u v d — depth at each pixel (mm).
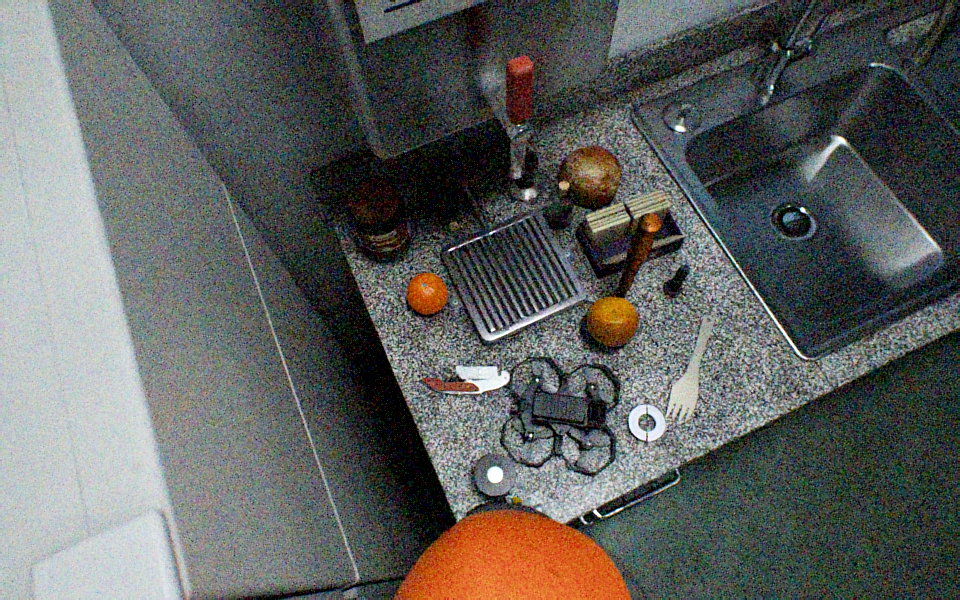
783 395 867
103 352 333
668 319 917
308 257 1127
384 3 489
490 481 784
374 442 1259
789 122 1146
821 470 1687
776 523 1637
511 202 1004
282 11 686
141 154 508
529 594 251
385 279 955
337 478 734
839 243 1147
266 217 978
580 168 958
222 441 411
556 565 271
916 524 1627
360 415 1222
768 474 1687
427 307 890
